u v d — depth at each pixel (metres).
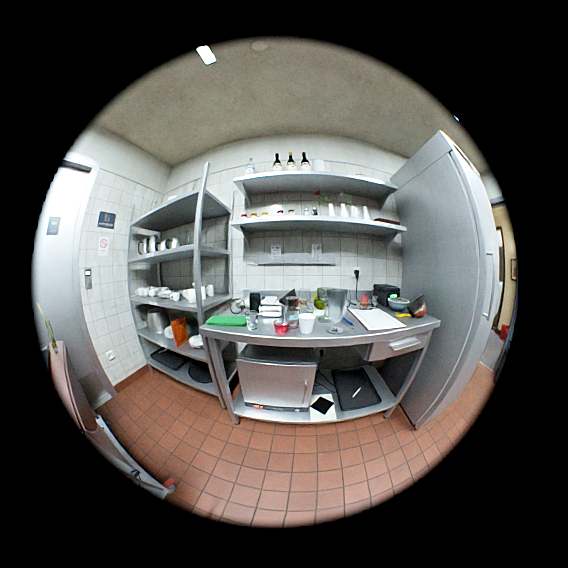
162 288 0.984
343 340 0.447
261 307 0.682
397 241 0.884
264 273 1.084
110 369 0.465
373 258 0.942
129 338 0.808
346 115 0.518
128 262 0.805
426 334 0.400
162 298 0.859
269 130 0.860
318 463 0.305
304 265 1.033
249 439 0.525
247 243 1.019
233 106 0.498
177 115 0.392
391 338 0.416
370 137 0.687
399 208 0.776
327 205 0.955
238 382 1.132
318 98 0.402
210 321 0.570
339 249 0.980
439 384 0.252
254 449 0.446
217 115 0.565
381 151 0.761
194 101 0.316
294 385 0.616
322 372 1.028
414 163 0.401
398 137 0.488
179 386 0.905
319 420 0.550
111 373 0.458
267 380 0.634
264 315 0.680
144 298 0.811
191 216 0.968
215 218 1.096
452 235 0.302
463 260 0.243
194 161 1.069
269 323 0.613
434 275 0.498
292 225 0.875
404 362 0.680
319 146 0.882
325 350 1.065
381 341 0.447
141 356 0.904
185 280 1.205
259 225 0.870
